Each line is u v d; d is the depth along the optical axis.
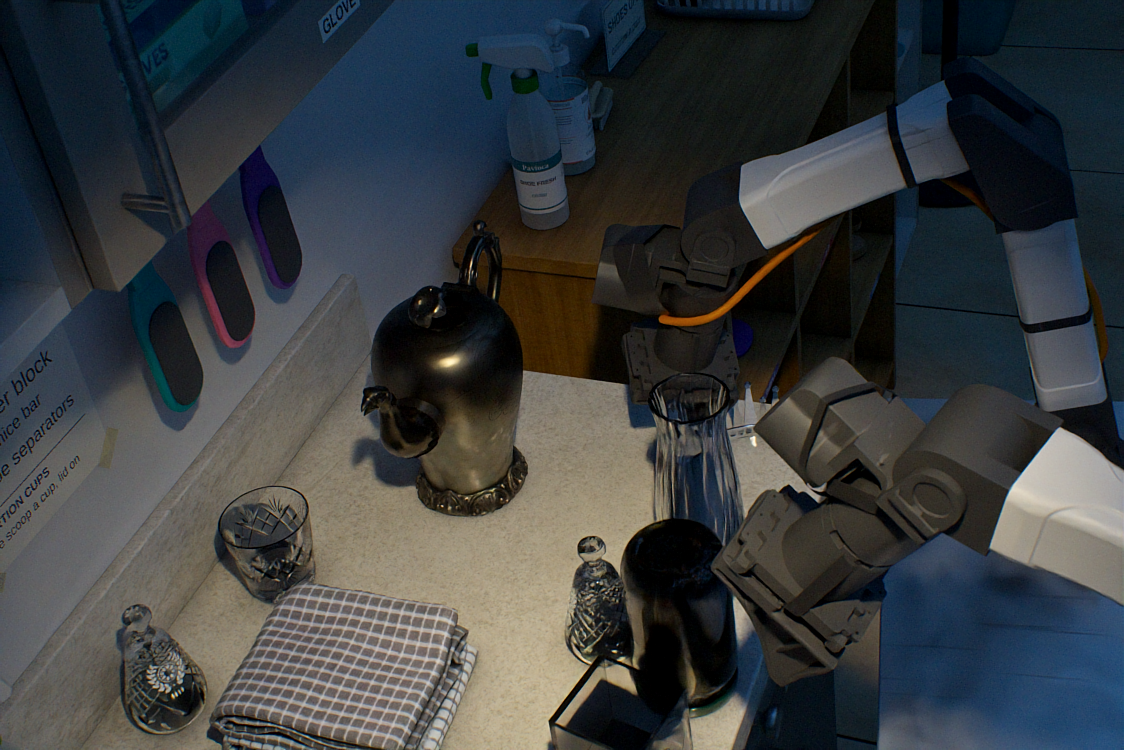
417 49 1.841
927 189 3.496
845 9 2.290
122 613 1.424
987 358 3.063
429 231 1.926
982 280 3.254
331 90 1.675
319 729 1.296
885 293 2.896
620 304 1.429
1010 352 3.068
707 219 1.354
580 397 1.681
